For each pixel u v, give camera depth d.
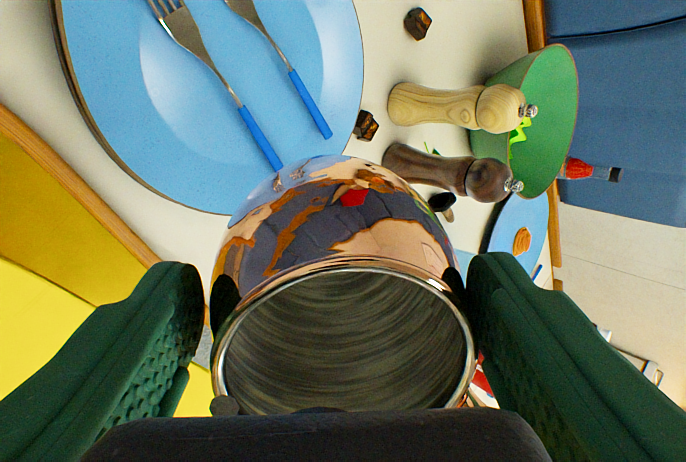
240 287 0.104
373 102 0.504
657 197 1.336
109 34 0.278
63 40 0.259
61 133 0.302
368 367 0.167
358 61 0.422
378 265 0.094
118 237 0.324
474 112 0.433
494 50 0.650
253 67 0.360
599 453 0.060
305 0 0.375
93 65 0.274
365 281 0.203
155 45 0.303
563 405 0.069
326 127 0.407
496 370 0.104
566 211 1.765
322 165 0.134
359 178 0.125
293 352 0.172
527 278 0.104
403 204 0.120
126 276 1.057
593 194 1.503
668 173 1.267
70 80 0.273
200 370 0.458
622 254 1.708
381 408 0.143
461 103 0.441
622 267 1.756
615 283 1.850
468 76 0.621
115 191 0.337
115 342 0.084
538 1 0.654
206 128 0.346
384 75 0.504
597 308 2.057
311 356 0.173
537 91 0.690
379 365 0.165
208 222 0.399
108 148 0.291
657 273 1.652
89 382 0.073
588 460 0.067
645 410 0.065
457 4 0.562
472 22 0.594
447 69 0.583
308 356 0.173
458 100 0.445
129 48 0.291
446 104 0.459
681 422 0.064
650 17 1.043
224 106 0.351
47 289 0.337
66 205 0.926
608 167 1.396
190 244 0.393
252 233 0.114
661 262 1.603
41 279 0.333
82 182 0.298
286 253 0.101
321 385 0.159
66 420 0.066
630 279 1.771
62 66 0.276
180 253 0.388
